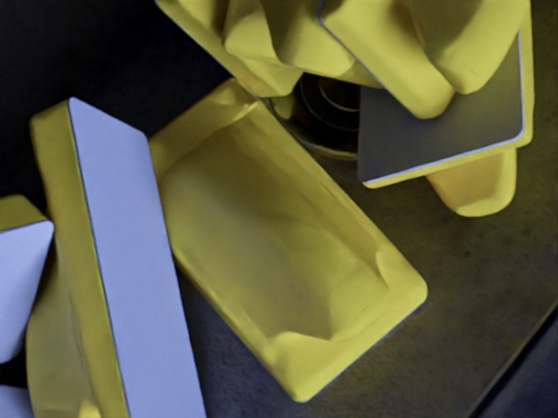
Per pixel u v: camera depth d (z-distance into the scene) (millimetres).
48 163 390
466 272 458
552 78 490
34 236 381
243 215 424
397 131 440
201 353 450
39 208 476
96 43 480
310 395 439
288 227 415
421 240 464
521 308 452
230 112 469
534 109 484
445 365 444
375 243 446
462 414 437
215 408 442
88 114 405
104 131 416
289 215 417
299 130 482
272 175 434
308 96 490
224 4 451
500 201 442
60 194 387
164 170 460
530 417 340
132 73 498
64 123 390
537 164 475
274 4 419
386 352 447
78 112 397
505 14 379
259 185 429
